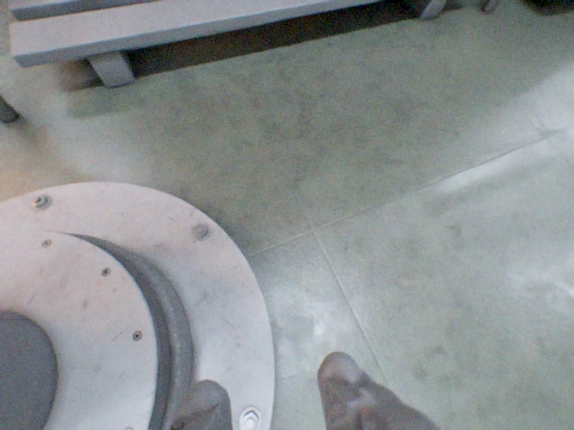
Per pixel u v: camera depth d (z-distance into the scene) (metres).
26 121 0.493
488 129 0.580
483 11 0.773
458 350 0.391
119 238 0.372
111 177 0.460
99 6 0.518
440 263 0.445
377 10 0.731
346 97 0.585
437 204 0.491
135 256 0.315
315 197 0.477
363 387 0.106
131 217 0.386
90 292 0.255
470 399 0.367
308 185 0.486
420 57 0.663
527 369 0.388
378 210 0.476
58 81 0.538
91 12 0.482
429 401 0.362
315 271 0.422
